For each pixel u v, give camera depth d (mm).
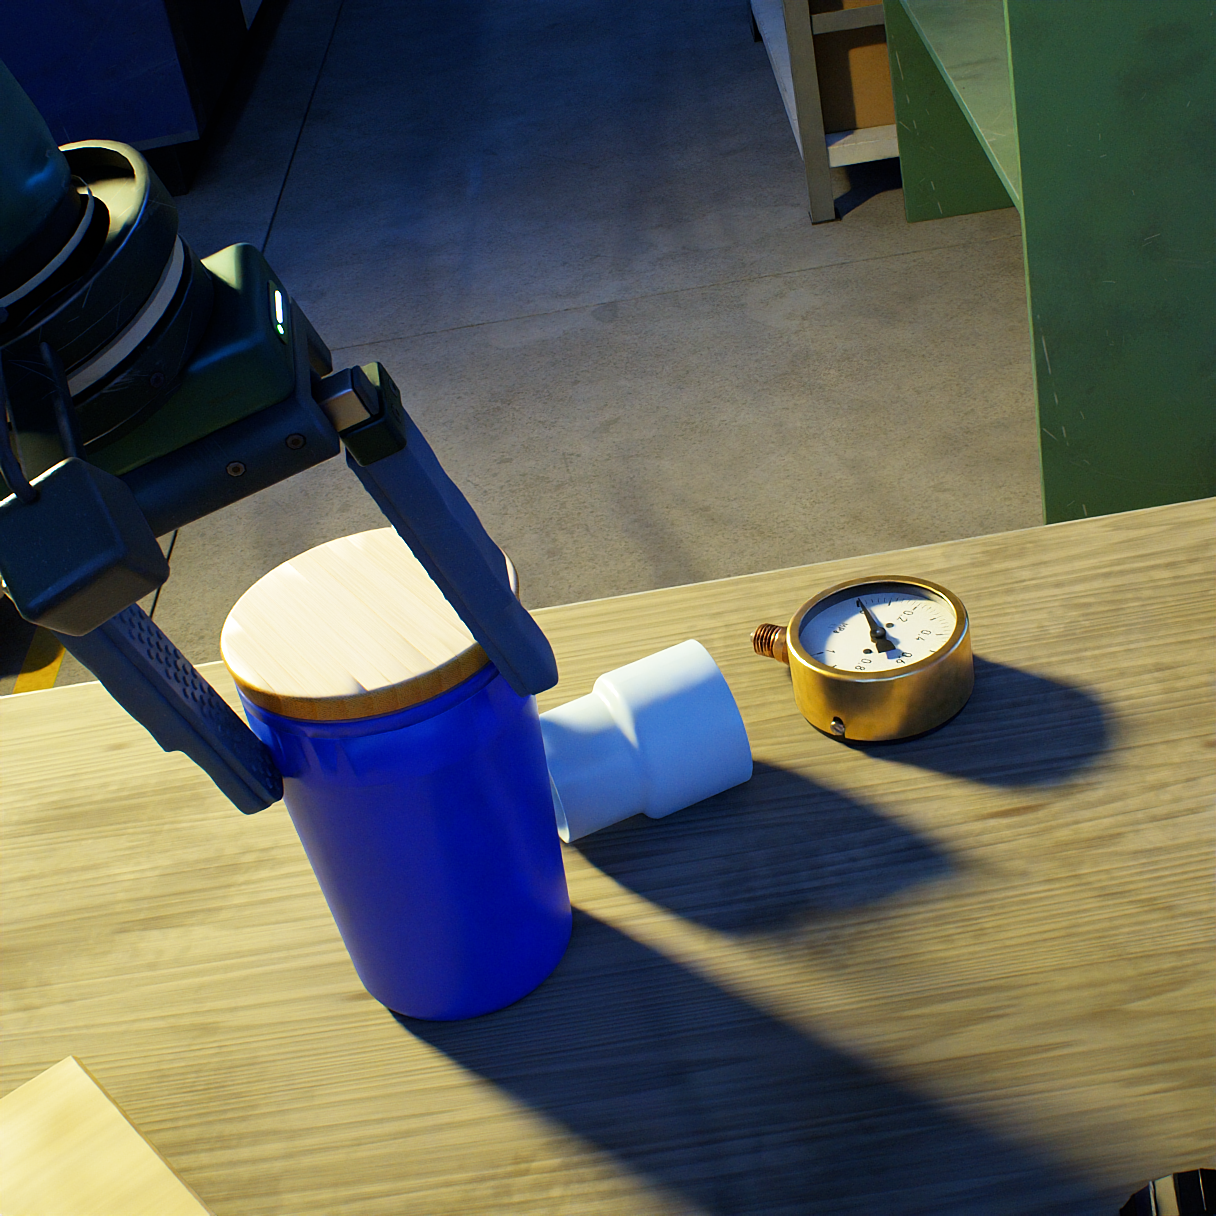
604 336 2848
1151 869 601
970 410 2506
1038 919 590
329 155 3705
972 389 2552
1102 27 1887
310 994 608
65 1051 601
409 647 526
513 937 574
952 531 2273
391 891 553
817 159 3025
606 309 2926
